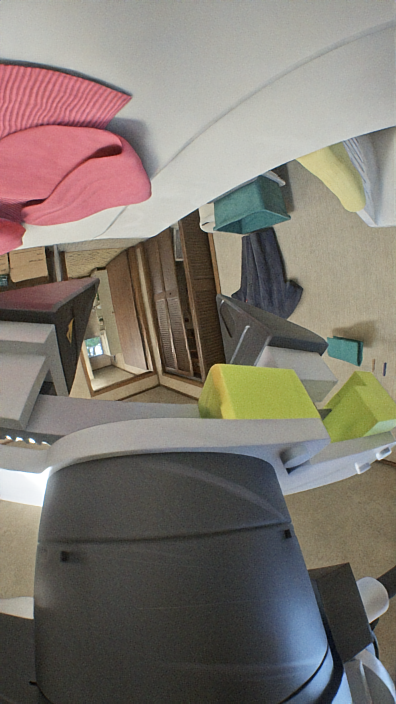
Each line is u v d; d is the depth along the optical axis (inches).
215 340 91.34
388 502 39.03
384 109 2.44
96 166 3.31
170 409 2.08
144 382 142.54
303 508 46.11
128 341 159.83
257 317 3.26
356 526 36.69
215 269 83.60
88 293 3.44
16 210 4.08
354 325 51.66
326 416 3.11
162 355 139.22
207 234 82.17
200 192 7.49
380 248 40.79
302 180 48.58
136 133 2.99
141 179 4.11
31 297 2.17
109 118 2.39
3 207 3.68
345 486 48.61
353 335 52.56
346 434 2.61
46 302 2.08
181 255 115.43
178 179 6.27
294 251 58.47
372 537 32.61
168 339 129.66
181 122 2.90
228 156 5.19
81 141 2.61
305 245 55.36
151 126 2.88
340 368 57.75
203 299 84.90
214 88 2.12
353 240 45.12
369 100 2.33
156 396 132.27
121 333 166.27
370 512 38.62
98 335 219.09
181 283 134.23
